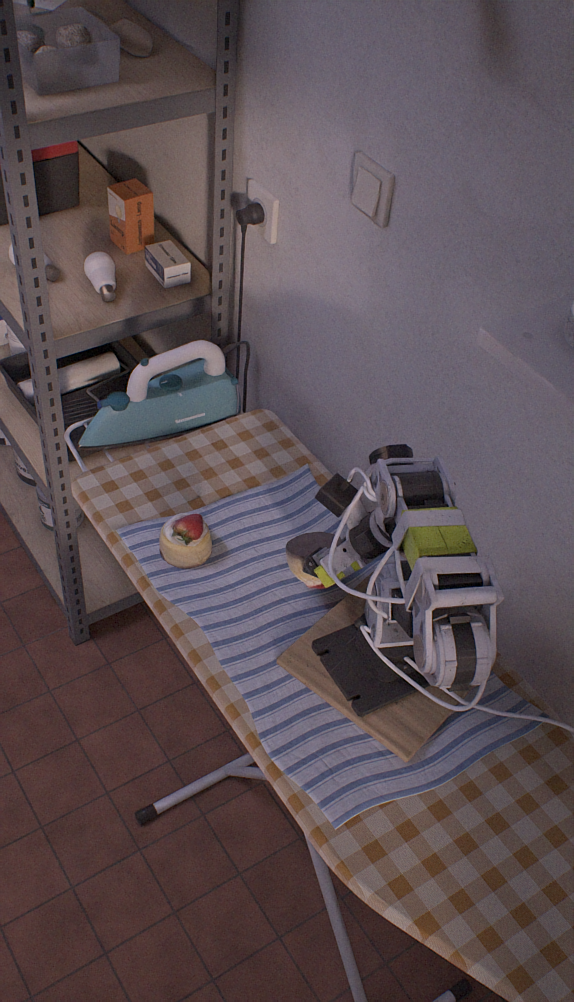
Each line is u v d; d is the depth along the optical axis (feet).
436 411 4.950
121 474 5.199
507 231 4.080
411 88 4.262
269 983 6.192
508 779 4.103
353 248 5.055
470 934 3.646
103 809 6.923
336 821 3.913
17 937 6.281
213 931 6.391
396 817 3.950
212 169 6.014
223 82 5.315
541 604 4.787
